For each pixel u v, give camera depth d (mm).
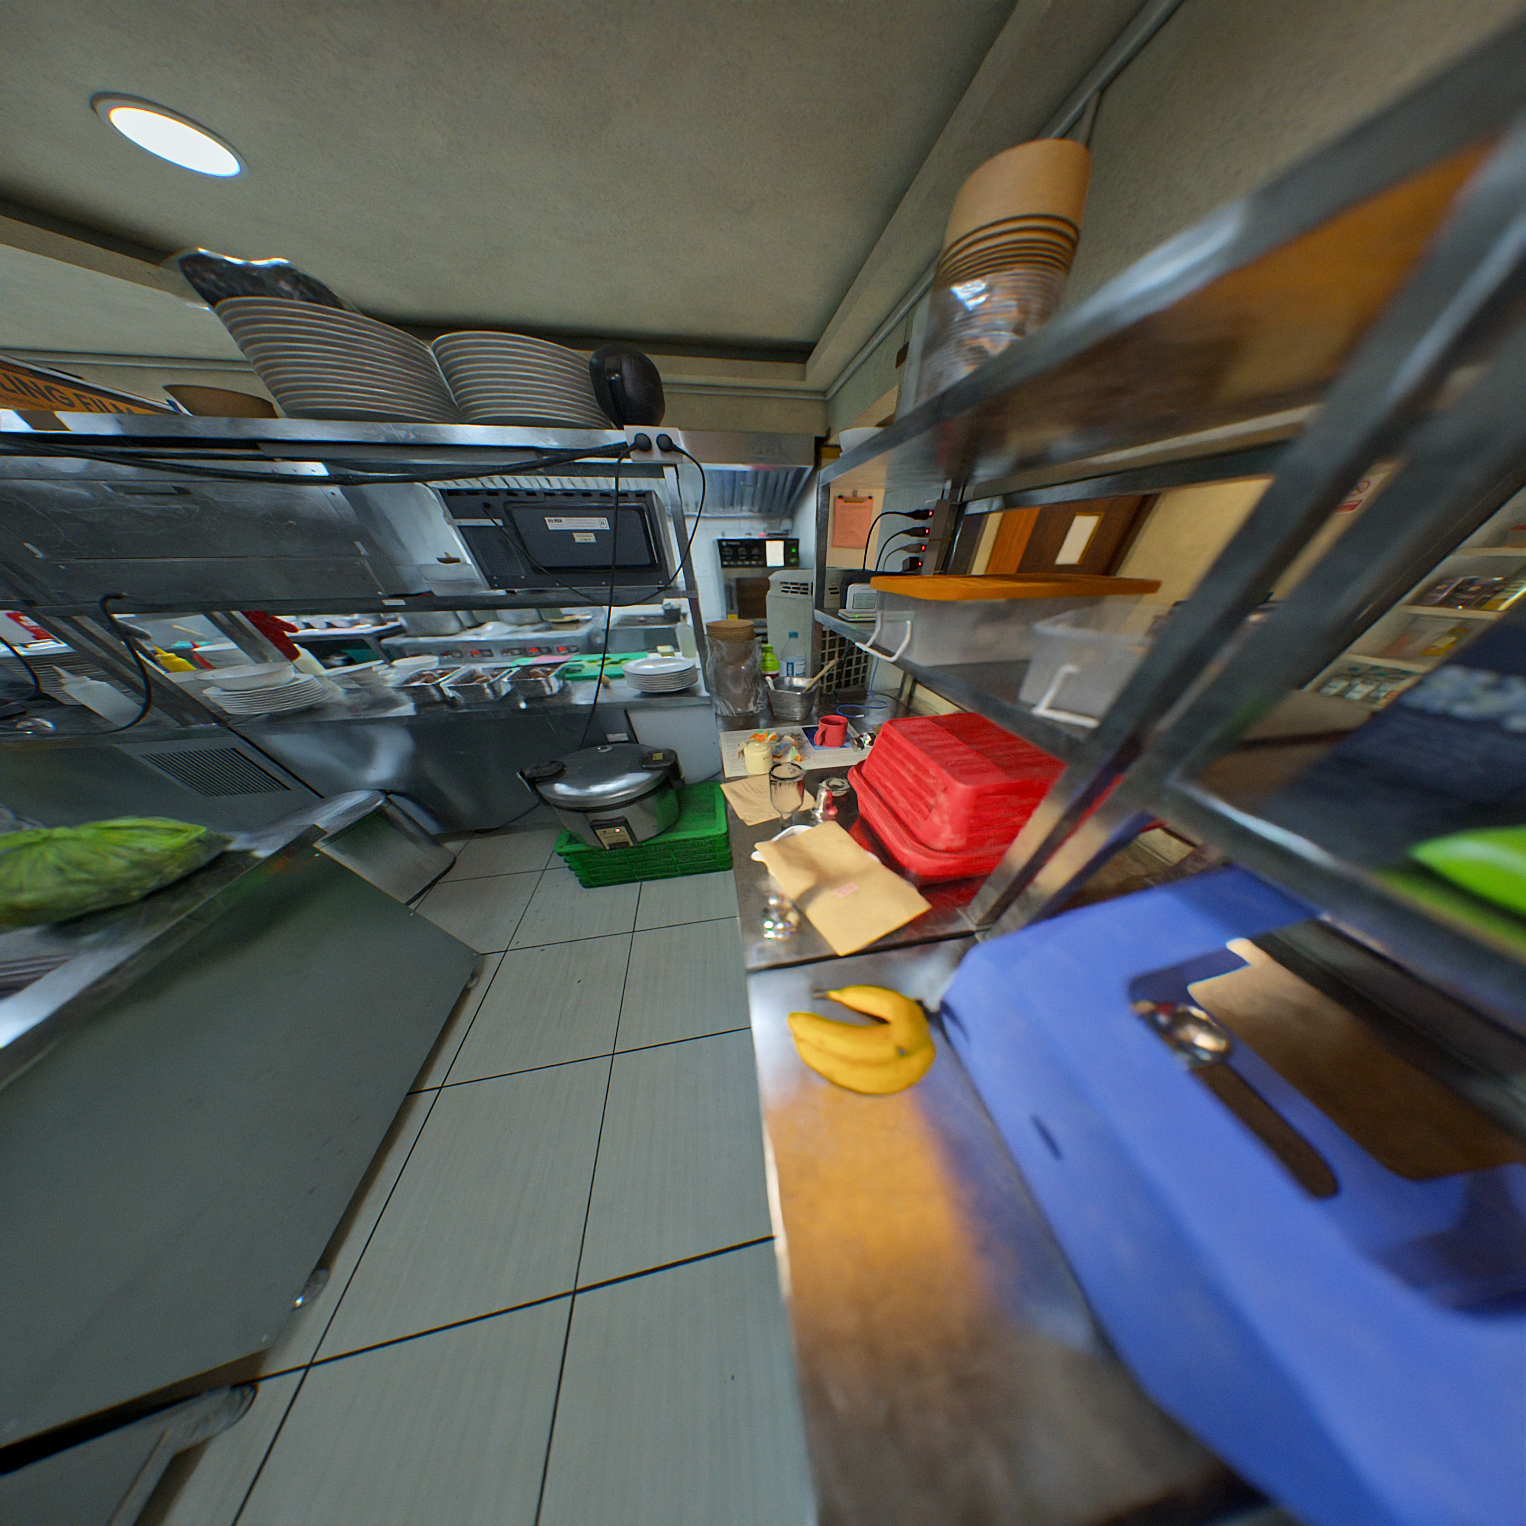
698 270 1219
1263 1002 479
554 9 630
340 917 780
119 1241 470
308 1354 626
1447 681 268
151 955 525
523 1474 543
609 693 1428
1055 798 395
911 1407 255
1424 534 176
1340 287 232
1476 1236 314
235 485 853
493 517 1001
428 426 837
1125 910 325
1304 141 435
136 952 513
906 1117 386
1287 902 314
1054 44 576
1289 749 334
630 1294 673
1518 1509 127
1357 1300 162
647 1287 680
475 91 740
